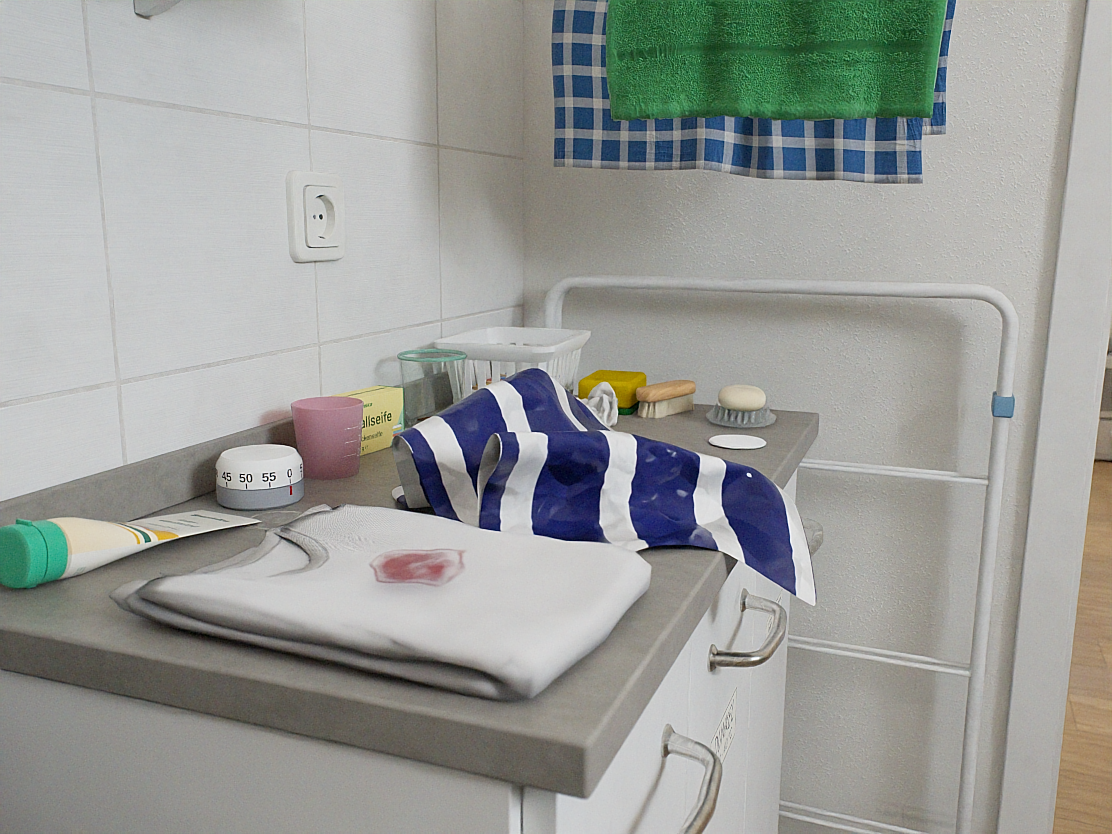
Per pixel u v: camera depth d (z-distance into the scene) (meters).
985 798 1.302
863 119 1.014
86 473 0.708
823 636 1.341
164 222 0.758
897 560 1.286
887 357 1.245
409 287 1.108
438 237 1.161
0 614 0.563
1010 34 1.133
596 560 0.582
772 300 1.283
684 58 0.873
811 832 1.400
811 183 1.239
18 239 0.643
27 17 0.637
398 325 1.092
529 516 0.700
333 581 0.558
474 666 0.452
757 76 0.852
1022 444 1.207
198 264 0.795
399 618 0.499
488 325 1.308
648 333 1.352
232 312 0.837
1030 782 1.265
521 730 0.439
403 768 0.471
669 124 1.084
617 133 1.113
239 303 0.844
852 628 1.325
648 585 0.593
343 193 0.958
